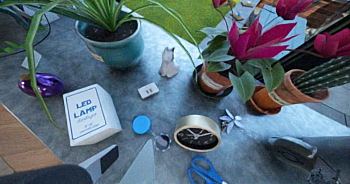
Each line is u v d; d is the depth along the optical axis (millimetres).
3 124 937
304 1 172
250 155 236
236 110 284
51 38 321
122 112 246
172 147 225
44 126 216
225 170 217
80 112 180
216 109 278
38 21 80
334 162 208
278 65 169
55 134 211
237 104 292
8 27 320
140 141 223
